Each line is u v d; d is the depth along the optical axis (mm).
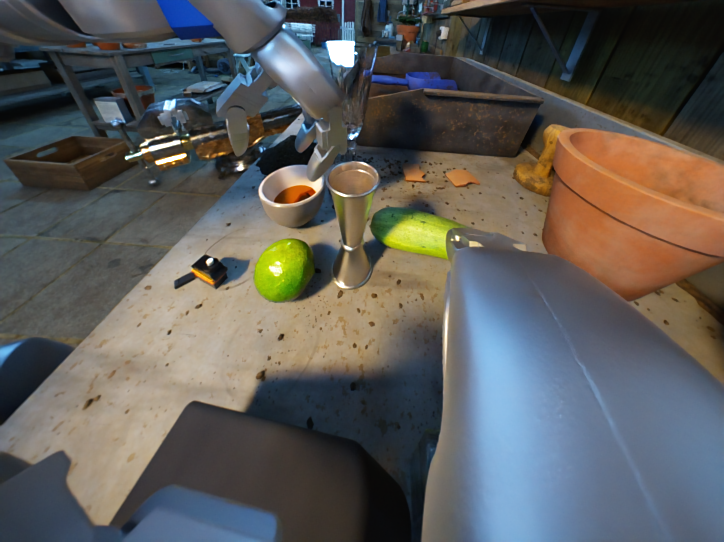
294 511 74
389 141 443
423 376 161
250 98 187
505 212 315
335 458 80
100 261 1001
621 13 363
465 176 371
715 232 144
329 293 205
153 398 143
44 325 792
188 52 1979
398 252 247
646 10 329
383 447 132
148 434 131
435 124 424
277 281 175
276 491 79
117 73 1479
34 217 1175
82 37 131
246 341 171
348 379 157
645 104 321
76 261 993
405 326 187
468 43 1019
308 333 178
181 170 1602
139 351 161
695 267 170
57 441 126
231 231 255
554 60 500
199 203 1342
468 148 445
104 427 132
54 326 791
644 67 326
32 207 1230
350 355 168
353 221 177
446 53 1365
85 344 163
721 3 255
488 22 787
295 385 152
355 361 165
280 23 163
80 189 1363
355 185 202
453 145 443
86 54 1441
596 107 393
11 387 250
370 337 178
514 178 390
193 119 1382
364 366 163
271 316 186
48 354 287
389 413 144
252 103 190
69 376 148
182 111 1333
